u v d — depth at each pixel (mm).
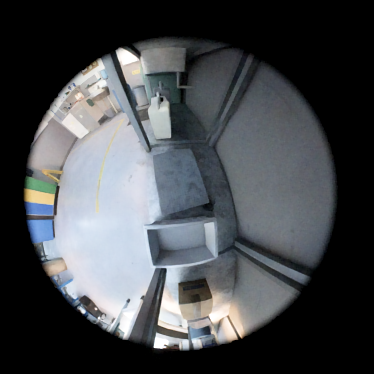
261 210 214
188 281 284
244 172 290
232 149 327
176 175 387
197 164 429
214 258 213
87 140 822
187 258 240
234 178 372
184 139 475
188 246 322
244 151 254
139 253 491
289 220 91
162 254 276
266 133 123
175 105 660
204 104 378
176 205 354
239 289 209
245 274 223
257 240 216
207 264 317
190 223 242
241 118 189
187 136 485
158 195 360
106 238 486
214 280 283
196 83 293
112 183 618
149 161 420
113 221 536
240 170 313
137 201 596
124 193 604
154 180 394
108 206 564
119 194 599
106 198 579
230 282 270
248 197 287
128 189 614
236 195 376
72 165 655
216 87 184
